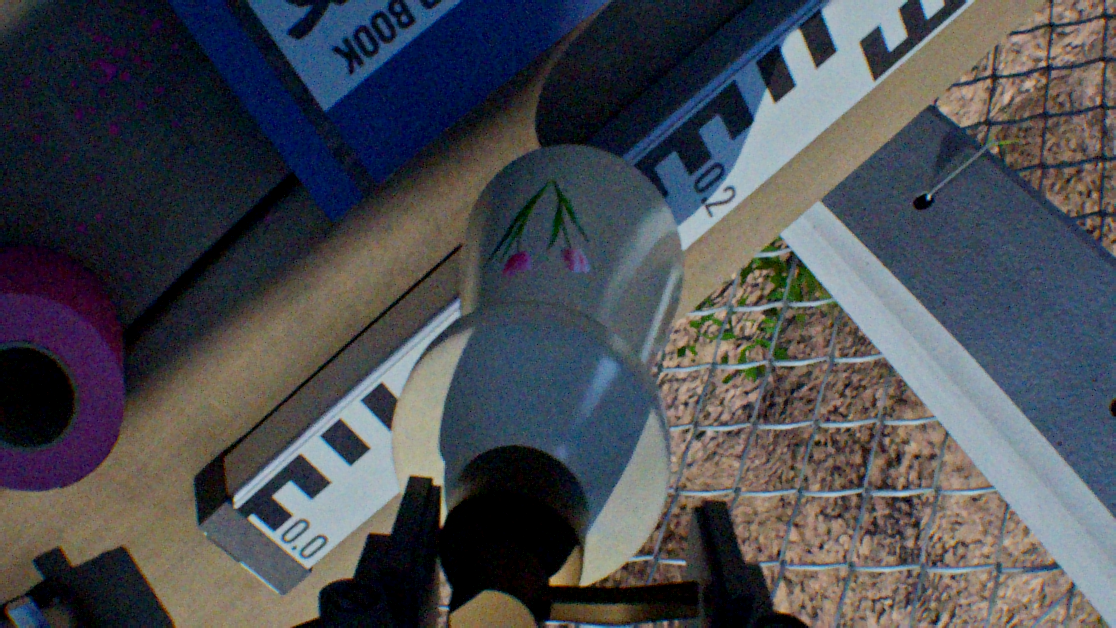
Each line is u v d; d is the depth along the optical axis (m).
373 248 0.371
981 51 0.440
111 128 0.310
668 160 0.372
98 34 0.295
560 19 0.327
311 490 0.378
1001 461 0.576
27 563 0.371
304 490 0.377
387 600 0.179
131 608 0.402
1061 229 0.582
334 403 0.368
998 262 0.593
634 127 0.371
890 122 0.439
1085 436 0.502
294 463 0.370
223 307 0.357
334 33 0.300
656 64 0.381
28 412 0.332
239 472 0.373
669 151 0.370
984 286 0.588
